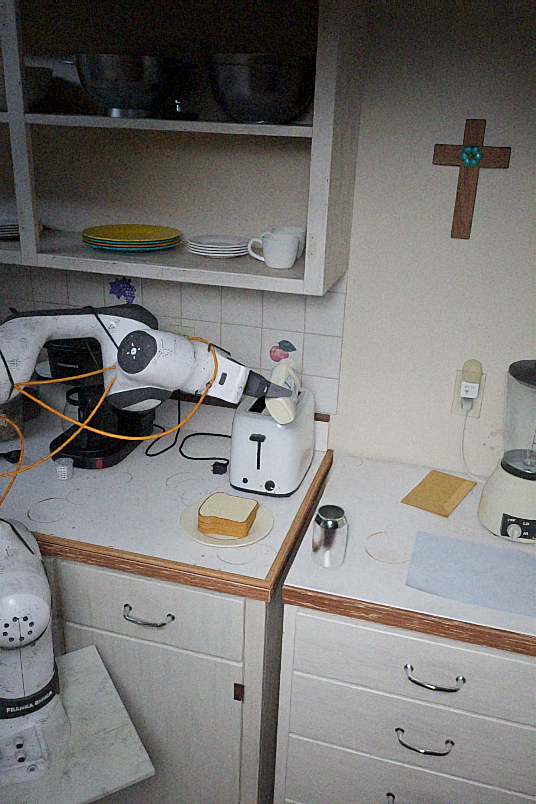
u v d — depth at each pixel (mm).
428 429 1792
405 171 1588
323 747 1459
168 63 1466
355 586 1346
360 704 1391
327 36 1256
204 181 1719
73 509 1555
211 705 1498
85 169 1794
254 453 1597
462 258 1620
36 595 1021
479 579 1379
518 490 1471
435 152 1532
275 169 1662
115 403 1150
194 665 1470
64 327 1112
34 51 1721
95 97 1511
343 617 1347
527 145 1502
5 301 2000
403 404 1786
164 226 1755
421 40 1487
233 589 1358
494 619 1272
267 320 1801
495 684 1287
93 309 1145
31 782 1152
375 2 1485
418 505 1622
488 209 1568
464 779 1390
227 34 1585
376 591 1334
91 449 1733
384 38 1505
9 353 1013
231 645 1422
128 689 1551
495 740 1331
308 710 1434
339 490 1687
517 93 1472
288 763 1503
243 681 1464
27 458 1769
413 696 1348
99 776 1167
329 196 1361
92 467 1708
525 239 1569
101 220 1832
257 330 1818
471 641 1263
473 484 1725
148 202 1779
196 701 1506
